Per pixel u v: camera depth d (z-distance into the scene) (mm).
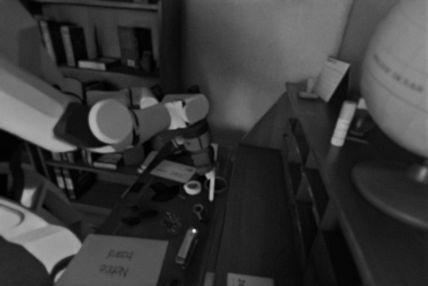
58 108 363
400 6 281
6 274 1304
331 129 614
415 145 299
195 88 658
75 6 1367
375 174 394
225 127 1588
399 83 269
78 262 602
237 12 1276
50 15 1413
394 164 426
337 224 509
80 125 377
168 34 1165
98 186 1874
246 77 1421
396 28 273
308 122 648
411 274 259
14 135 495
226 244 680
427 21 242
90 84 1394
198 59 1419
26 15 508
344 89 843
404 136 300
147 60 1260
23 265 1356
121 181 1913
